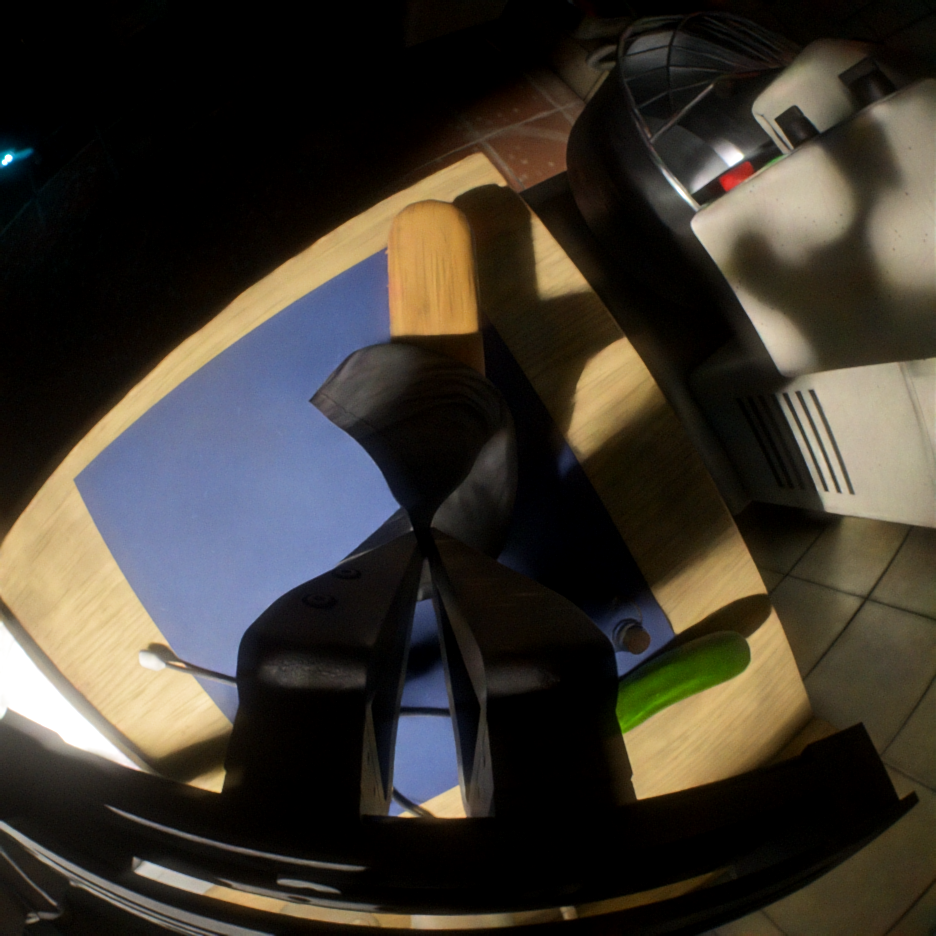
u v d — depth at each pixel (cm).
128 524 32.7
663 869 6.4
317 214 117.1
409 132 119.7
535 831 5.3
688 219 56.2
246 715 6.4
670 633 40.3
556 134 126.6
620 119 54.1
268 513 34.7
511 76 123.4
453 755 37.6
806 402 61.7
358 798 5.6
